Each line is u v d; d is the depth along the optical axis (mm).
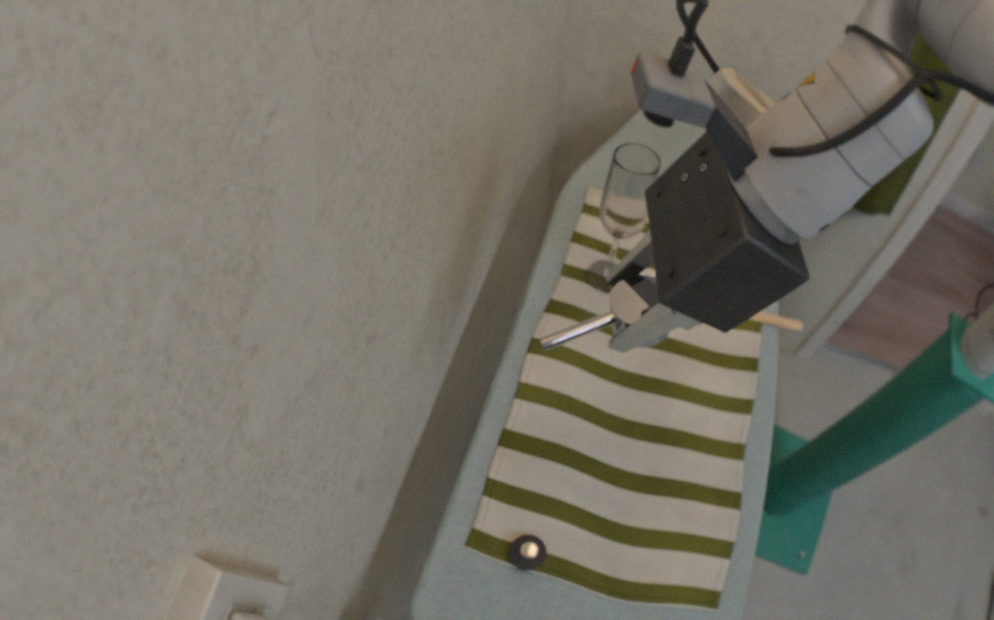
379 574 703
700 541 520
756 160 248
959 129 738
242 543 313
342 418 442
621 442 591
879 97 182
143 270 188
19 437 133
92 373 169
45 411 145
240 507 304
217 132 208
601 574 509
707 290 288
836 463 971
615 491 560
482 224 752
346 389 436
